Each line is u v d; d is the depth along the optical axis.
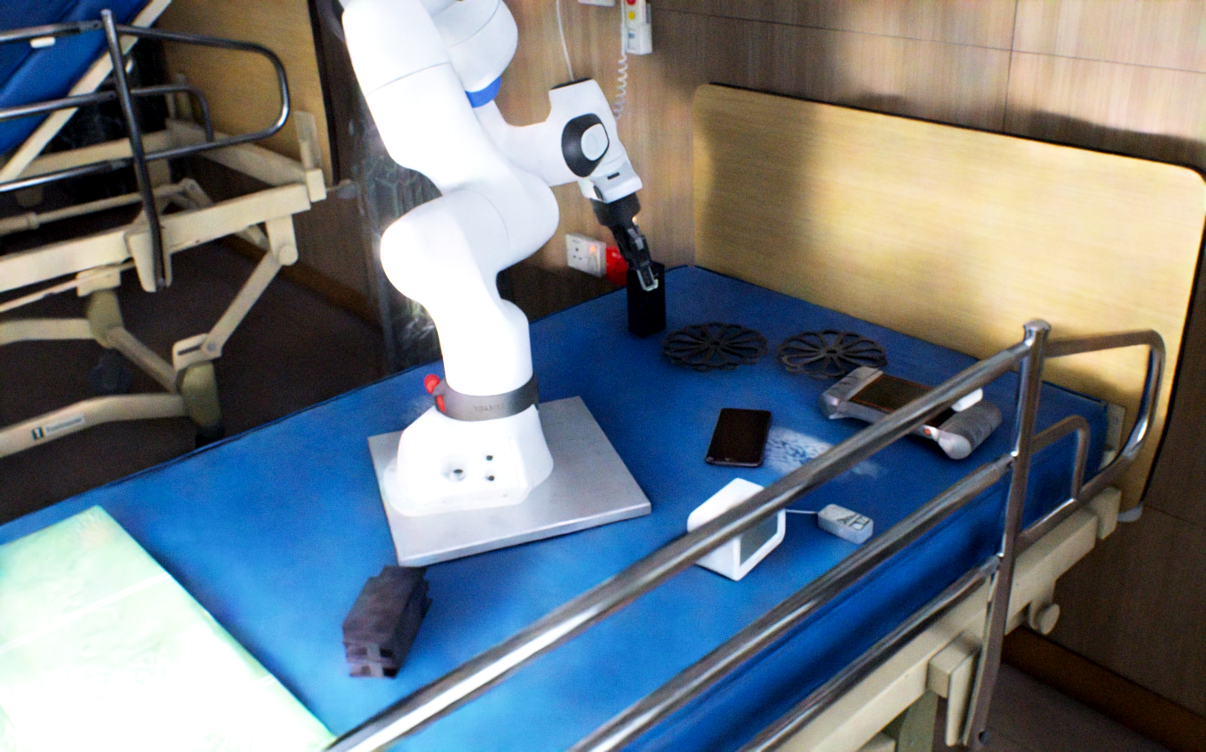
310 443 1.614
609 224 1.776
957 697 1.450
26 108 2.222
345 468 1.540
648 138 2.475
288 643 1.213
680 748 1.094
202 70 3.158
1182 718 1.923
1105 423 1.603
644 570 0.881
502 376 1.375
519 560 1.334
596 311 2.000
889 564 1.305
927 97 1.908
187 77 3.259
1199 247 1.535
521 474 1.418
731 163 2.136
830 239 2.011
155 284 2.511
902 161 1.841
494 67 1.503
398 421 1.662
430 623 1.232
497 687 1.137
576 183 2.725
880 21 1.928
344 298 3.944
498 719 1.096
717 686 1.135
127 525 1.443
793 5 2.057
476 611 1.249
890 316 1.964
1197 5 1.540
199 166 4.604
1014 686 2.125
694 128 2.181
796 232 2.067
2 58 2.300
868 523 1.337
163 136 3.310
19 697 1.137
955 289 1.843
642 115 2.465
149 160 2.414
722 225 2.209
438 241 1.241
